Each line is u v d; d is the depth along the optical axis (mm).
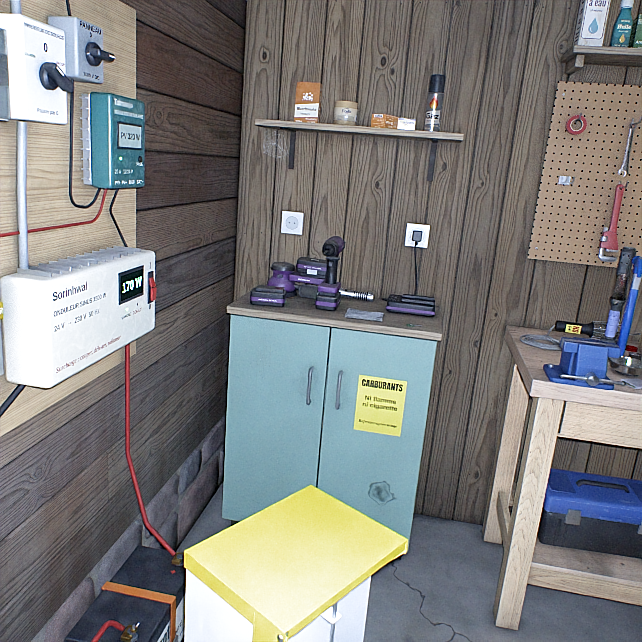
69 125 1151
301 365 1970
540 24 1931
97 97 1166
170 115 1619
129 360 1484
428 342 1869
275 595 982
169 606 1386
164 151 1619
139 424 1676
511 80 1987
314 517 1206
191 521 2224
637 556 1864
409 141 2095
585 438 1692
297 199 2222
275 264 2141
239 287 2351
